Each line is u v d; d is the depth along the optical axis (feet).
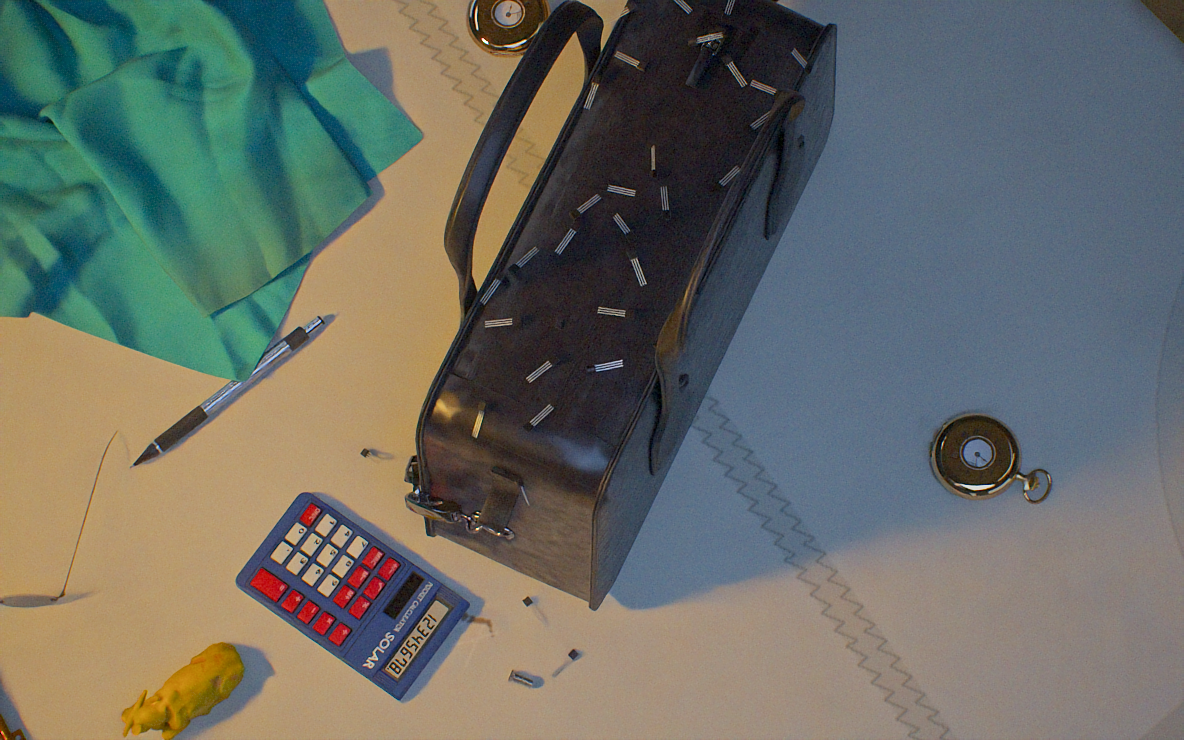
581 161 5.106
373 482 5.592
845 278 5.695
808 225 5.731
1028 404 5.607
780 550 5.531
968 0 5.870
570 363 4.987
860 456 5.584
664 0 5.197
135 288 5.721
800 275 5.699
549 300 5.024
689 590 5.512
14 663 5.502
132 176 5.724
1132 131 5.774
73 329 5.703
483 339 5.012
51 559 5.562
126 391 5.661
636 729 5.433
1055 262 5.694
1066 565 5.508
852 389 5.625
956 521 5.540
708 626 5.490
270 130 5.759
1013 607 5.486
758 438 5.600
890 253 5.709
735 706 5.442
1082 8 5.858
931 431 5.595
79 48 5.858
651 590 5.514
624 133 5.116
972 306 5.671
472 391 4.982
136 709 5.358
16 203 5.731
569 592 5.419
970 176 5.754
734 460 5.588
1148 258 5.692
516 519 5.192
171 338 5.688
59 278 5.710
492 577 5.529
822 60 5.213
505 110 4.793
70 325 5.701
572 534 5.133
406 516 5.570
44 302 5.714
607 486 4.940
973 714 5.426
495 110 4.795
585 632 5.492
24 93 5.836
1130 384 5.614
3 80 5.838
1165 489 5.549
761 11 5.188
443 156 5.795
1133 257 5.693
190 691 5.375
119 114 5.768
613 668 5.469
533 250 5.058
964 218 5.727
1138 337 5.643
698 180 5.087
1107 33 5.840
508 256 5.061
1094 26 5.845
